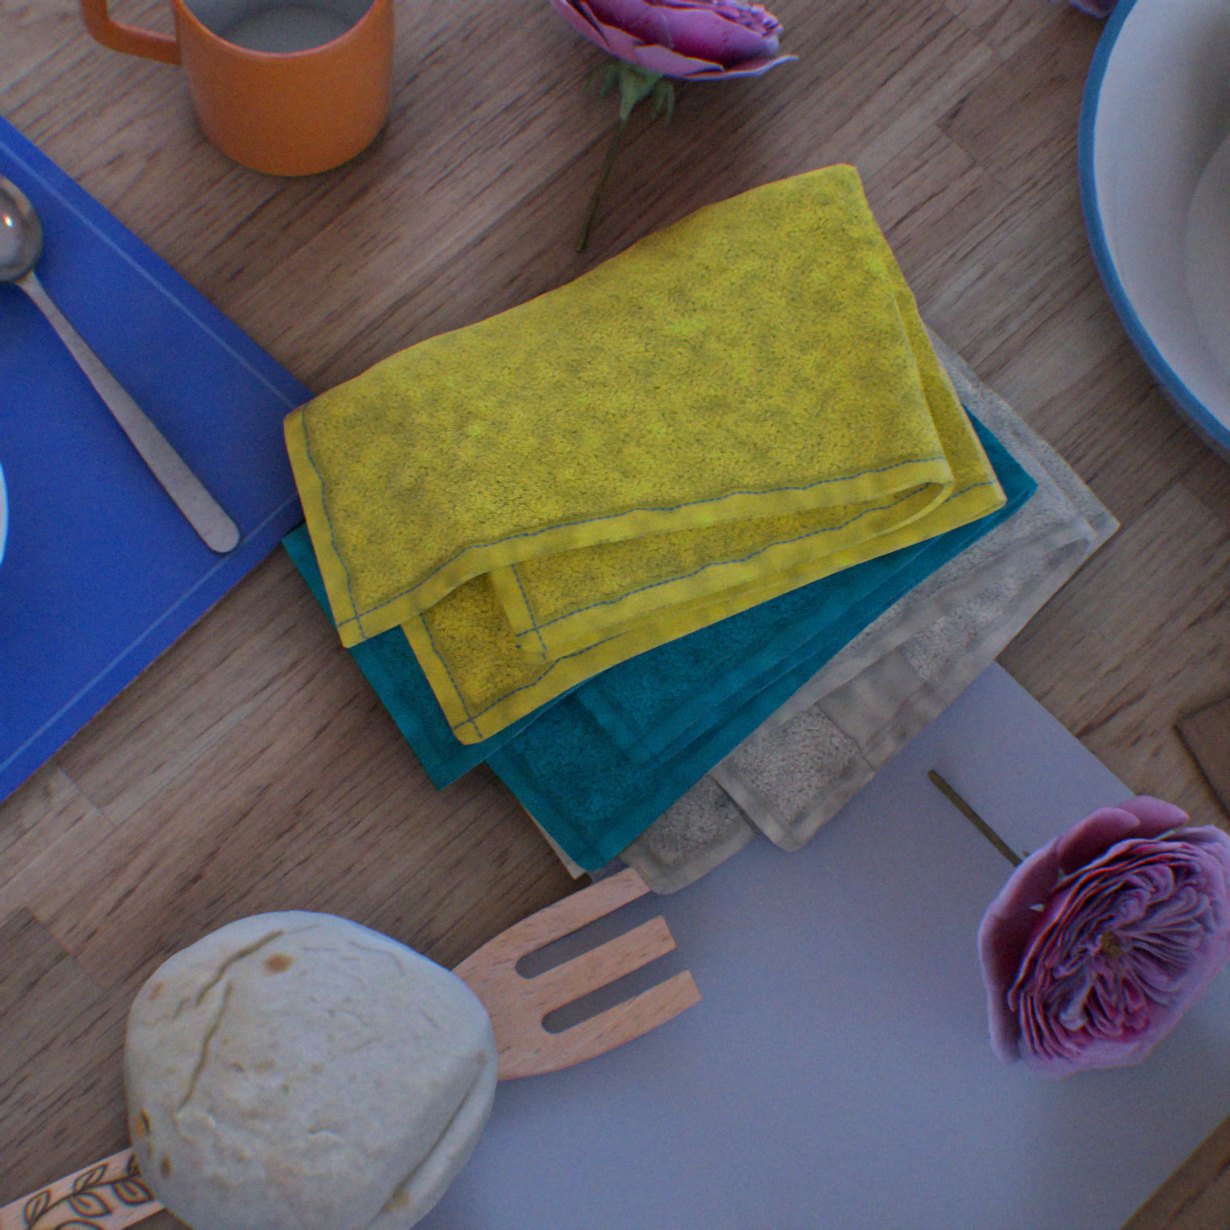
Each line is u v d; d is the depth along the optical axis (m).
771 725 0.984
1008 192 1.094
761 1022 0.981
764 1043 0.979
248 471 1.030
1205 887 0.956
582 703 0.985
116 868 0.986
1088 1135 0.975
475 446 0.990
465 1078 0.918
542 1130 0.964
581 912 0.980
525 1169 0.959
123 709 1.005
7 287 1.048
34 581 1.012
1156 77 1.067
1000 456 1.006
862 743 0.996
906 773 1.014
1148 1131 0.977
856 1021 0.983
